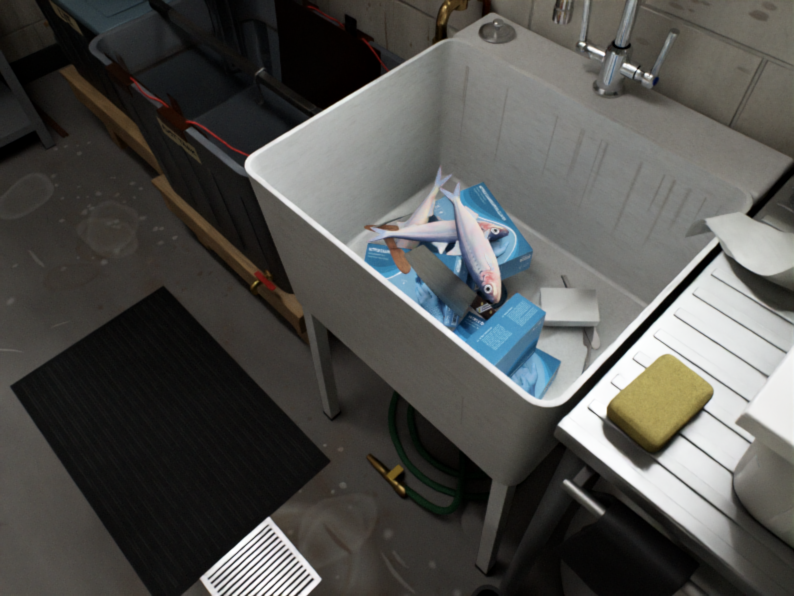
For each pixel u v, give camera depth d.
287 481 1.591
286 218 0.960
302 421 1.694
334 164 1.125
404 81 1.137
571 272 1.224
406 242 1.167
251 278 1.720
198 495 1.578
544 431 0.795
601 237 1.165
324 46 1.593
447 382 0.885
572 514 1.531
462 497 1.518
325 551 1.495
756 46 0.911
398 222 1.214
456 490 1.558
